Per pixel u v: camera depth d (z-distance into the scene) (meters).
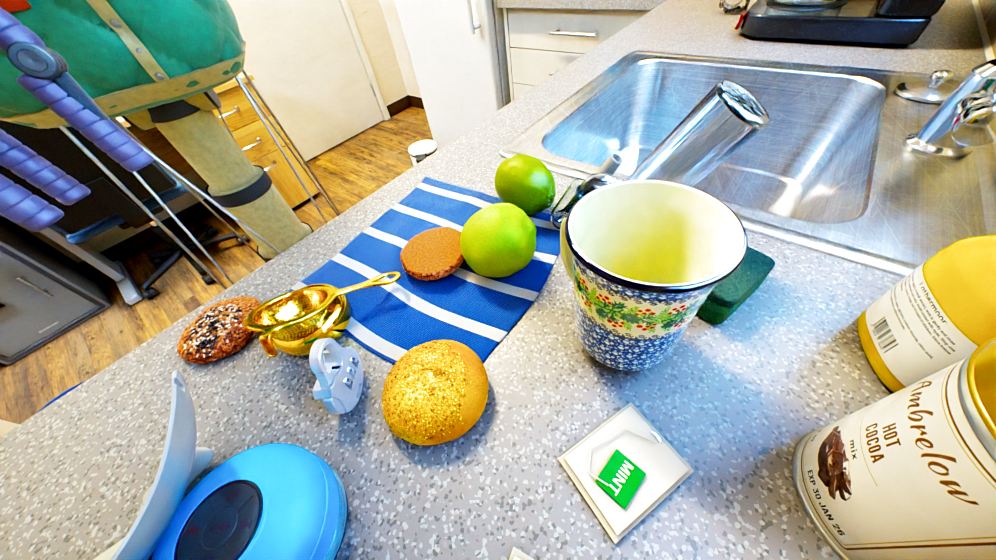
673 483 0.189
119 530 0.212
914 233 0.291
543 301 0.292
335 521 0.185
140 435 0.253
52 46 0.416
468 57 1.550
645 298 0.157
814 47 0.595
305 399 0.257
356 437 0.233
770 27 0.622
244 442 0.240
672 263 0.221
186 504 0.171
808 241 0.297
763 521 0.178
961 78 0.456
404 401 0.210
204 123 0.633
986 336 0.163
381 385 0.257
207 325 0.300
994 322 0.160
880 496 0.139
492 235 0.269
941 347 0.181
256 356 0.289
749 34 0.651
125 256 1.973
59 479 0.238
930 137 0.353
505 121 0.542
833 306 0.257
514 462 0.211
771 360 0.235
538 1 1.226
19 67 0.142
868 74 0.498
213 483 0.176
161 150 1.802
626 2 1.063
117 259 1.951
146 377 0.288
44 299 1.531
